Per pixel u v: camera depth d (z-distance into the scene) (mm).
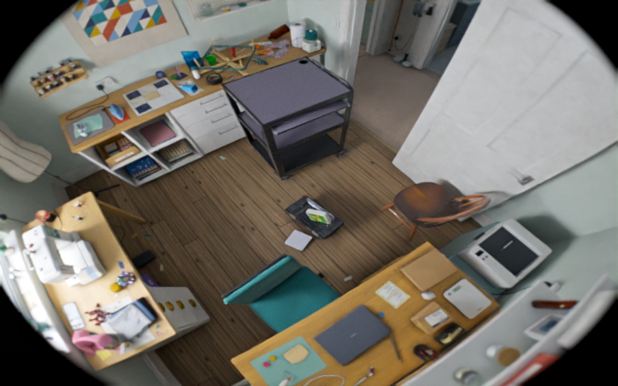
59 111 1981
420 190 2115
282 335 1364
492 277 1507
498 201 1846
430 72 3431
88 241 1626
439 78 3371
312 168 2716
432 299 1442
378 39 3352
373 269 2220
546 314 927
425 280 1437
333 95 1803
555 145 1264
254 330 1996
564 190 1511
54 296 1443
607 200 1308
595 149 1089
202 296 2125
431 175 2332
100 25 1602
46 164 1845
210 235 2384
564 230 1693
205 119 2328
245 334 1980
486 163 1725
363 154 2792
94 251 1594
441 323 1301
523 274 1445
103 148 2320
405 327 1373
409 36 3199
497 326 918
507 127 1429
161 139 2332
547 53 1007
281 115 1721
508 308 951
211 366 1857
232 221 2447
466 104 1569
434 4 2594
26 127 1901
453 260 1660
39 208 2052
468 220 2417
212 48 2227
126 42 1824
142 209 2515
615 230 1299
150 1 1649
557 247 1700
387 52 3646
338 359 1283
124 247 2330
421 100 3169
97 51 1756
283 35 2428
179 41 2069
